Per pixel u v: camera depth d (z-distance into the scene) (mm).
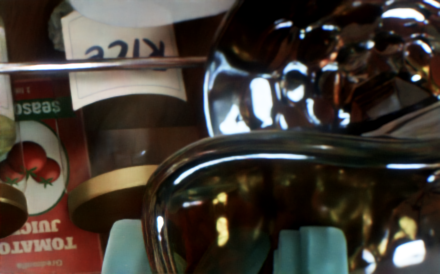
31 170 829
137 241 175
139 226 179
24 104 849
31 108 848
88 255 809
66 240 812
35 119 845
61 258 807
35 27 783
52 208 820
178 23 799
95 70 668
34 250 808
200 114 952
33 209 818
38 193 823
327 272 165
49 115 846
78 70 666
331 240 172
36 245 809
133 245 175
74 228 816
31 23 777
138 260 171
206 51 844
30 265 803
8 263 803
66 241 812
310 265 166
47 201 821
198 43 831
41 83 856
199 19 796
